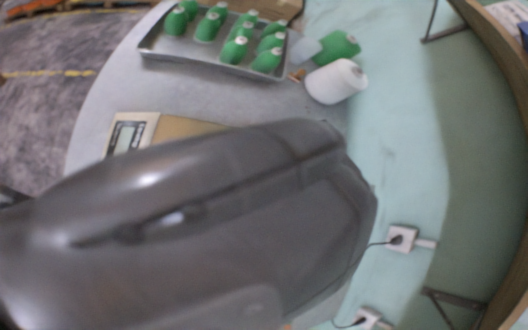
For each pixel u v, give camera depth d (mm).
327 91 498
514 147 178
